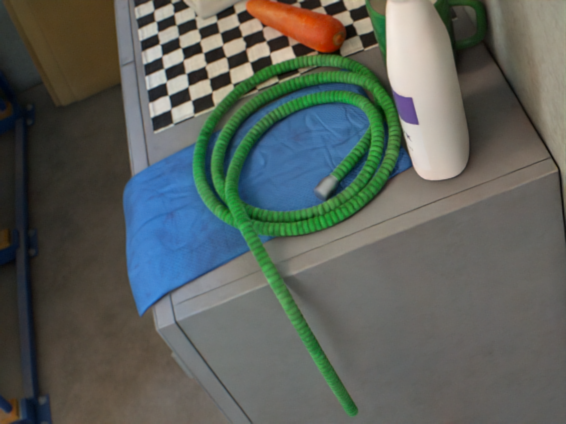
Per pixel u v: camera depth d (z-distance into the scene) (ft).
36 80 8.711
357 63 3.074
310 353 2.741
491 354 3.427
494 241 2.915
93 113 8.338
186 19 3.412
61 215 7.602
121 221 7.475
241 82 3.091
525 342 3.458
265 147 2.945
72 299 7.044
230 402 3.015
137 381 6.535
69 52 8.118
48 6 7.742
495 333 3.327
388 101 2.903
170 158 2.965
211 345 2.740
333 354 3.031
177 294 2.644
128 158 7.910
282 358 2.935
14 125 8.339
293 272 2.650
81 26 8.008
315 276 2.697
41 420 6.387
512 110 2.937
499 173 2.789
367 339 3.043
